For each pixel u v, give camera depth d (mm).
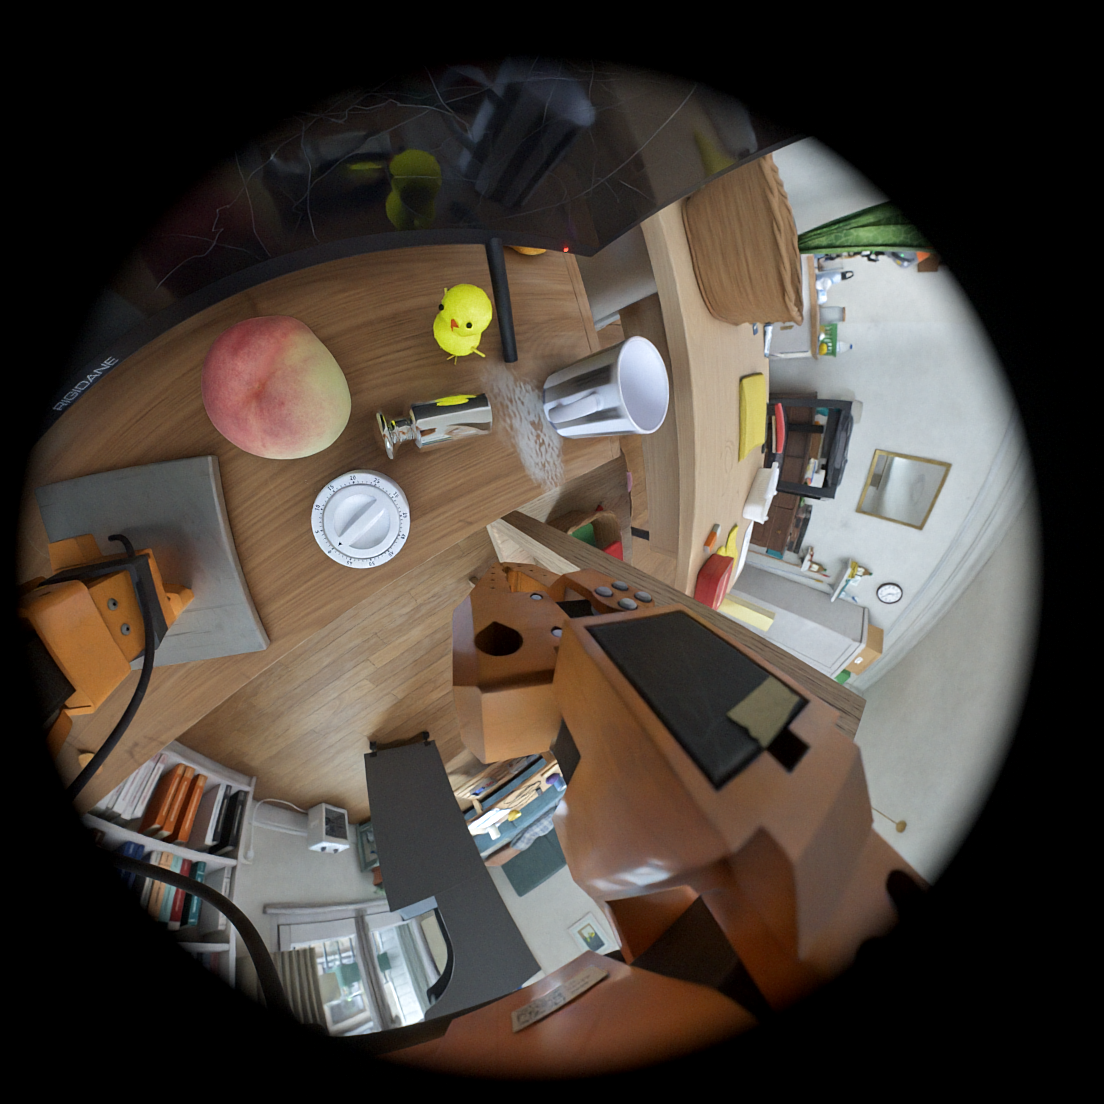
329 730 814
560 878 1537
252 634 132
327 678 758
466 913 419
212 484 92
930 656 725
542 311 179
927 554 799
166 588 81
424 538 206
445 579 922
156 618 58
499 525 413
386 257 100
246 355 54
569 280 176
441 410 143
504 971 264
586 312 201
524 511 491
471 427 161
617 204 71
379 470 166
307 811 825
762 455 537
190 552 92
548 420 228
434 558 869
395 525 153
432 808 765
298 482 135
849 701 60
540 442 235
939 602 741
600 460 288
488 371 180
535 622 65
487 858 1463
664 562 1969
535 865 1587
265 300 73
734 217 92
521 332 179
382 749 1009
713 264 143
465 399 150
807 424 1109
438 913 577
